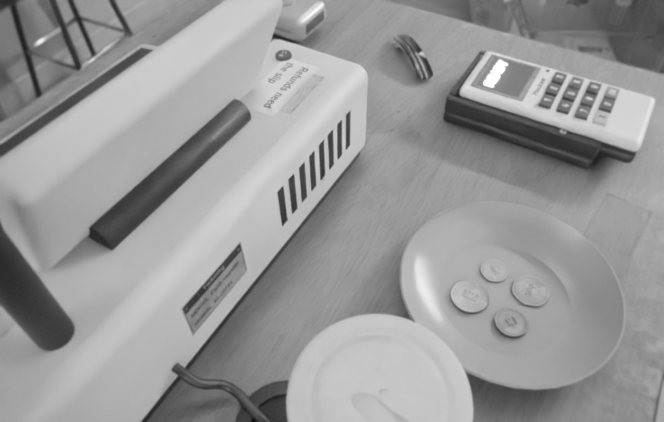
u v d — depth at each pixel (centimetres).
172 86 29.0
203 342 36.9
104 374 28.5
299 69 44.0
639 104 50.0
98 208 30.9
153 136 30.8
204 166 36.8
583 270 41.0
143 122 28.4
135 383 31.5
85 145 25.6
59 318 27.0
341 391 28.2
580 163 49.7
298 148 38.8
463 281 41.3
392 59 62.3
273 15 34.8
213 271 34.5
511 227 44.0
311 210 45.9
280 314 40.5
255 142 38.3
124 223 32.3
